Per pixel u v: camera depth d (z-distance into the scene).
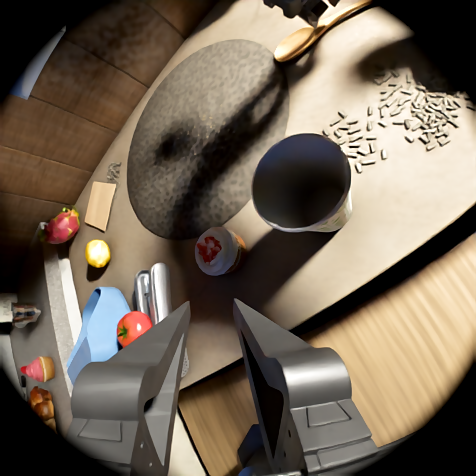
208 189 0.373
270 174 0.214
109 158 0.588
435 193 0.211
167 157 0.442
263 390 0.095
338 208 0.160
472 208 0.765
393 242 0.228
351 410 0.059
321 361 0.067
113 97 0.508
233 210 0.340
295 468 0.053
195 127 0.408
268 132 0.323
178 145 0.428
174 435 0.581
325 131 0.279
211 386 0.536
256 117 0.337
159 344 0.088
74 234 0.631
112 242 0.525
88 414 0.054
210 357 0.337
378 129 0.247
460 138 0.199
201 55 0.429
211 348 0.338
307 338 0.430
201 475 0.540
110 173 0.569
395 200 0.231
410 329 0.341
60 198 0.646
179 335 0.106
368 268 0.239
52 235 0.568
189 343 0.362
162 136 0.460
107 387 0.058
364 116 0.257
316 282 0.267
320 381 0.063
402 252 0.223
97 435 0.050
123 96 0.518
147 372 0.065
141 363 0.075
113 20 0.381
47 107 0.447
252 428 0.455
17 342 0.753
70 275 0.678
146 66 0.489
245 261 0.323
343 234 0.257
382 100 0.246
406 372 0.333
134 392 0.058
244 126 0.348
